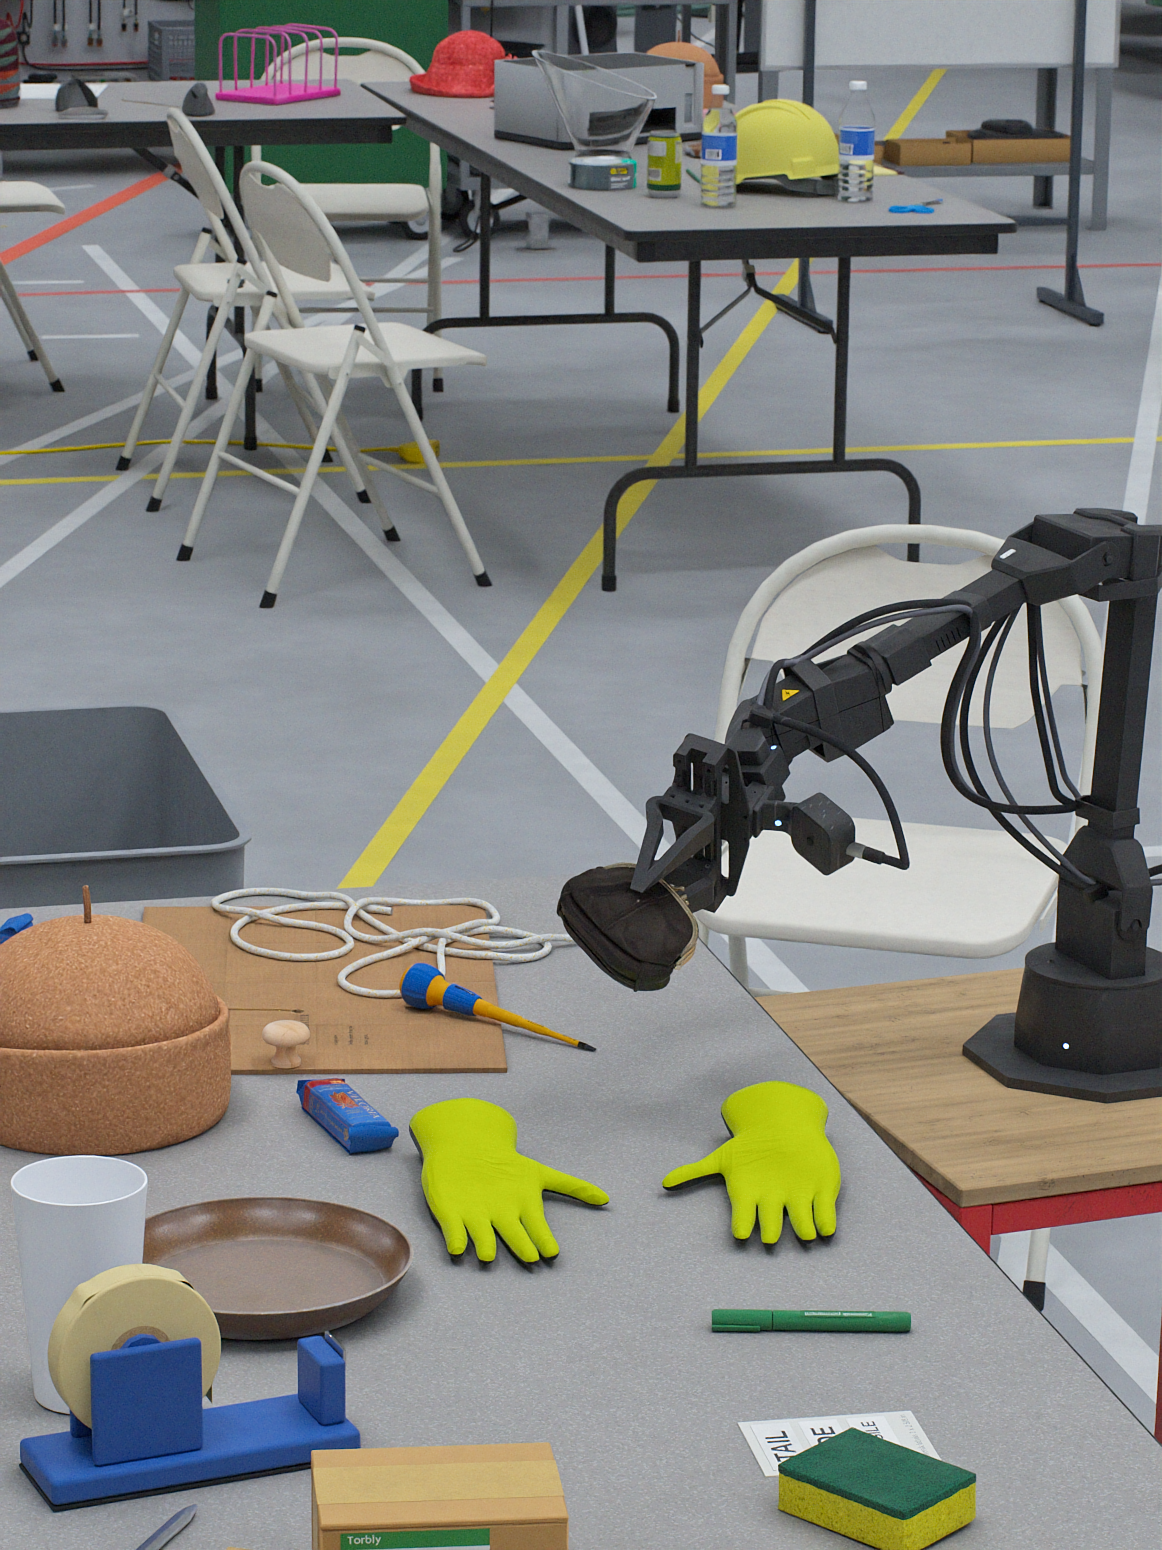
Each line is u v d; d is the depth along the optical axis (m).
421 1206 2.997
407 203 10.047
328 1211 2.916
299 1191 3.021
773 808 3.184
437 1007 3.407
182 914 3.636
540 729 7.132
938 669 4.929
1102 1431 2.639
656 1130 3.153
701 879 3.174
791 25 11.015
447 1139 3.028
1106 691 3.400
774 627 4.968
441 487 8.060
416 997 3.385
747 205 7.950
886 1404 2.676
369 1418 2.645
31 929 3.147
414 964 3.398
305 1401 2.605
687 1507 2.527
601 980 3.493
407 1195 3.017
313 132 9.230
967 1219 3.187
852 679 3.259
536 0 12.316
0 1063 3.076
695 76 8.852
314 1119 3.161
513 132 8.823
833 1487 2.488
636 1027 3.379
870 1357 2.748
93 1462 2.522
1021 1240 4.935
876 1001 3.602
